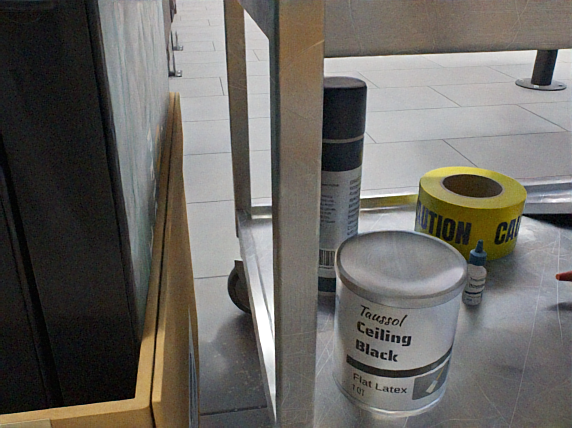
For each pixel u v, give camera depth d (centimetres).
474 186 74.7
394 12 25.9
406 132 163.0
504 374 50.7
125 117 24.2
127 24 26.9
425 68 242.3
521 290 62.7
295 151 28.0
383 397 45.6
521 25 27.2
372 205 82.0
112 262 23.0
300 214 29.8
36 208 21.4
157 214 36.9
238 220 75.9
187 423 43.1
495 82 218.3
